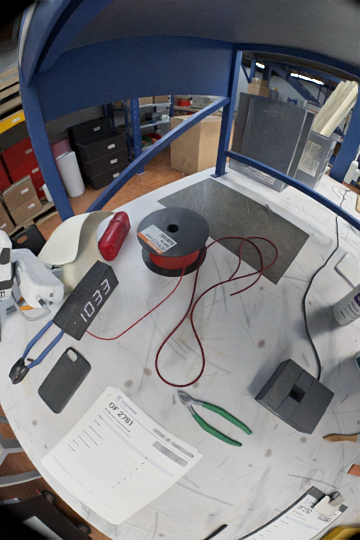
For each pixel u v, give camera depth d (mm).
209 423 273
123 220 497
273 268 504
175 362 345
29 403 230
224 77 444
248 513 129
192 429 265
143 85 323
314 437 237
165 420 272
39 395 244
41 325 351
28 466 372
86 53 166
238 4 61
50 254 379
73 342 342
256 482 185
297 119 508
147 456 218
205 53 329
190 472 206
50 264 362
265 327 400
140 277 460
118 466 194
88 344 346
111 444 222
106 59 208
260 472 201
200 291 448
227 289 456
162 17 104
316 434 241
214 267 494
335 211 530
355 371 322
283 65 3428
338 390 299
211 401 301
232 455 231
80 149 1862
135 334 373
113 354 341
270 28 132
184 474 202
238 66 417
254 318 413
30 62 59
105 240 442
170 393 306
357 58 107
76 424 233
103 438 227
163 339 372
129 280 453
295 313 424
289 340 381
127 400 284
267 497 155
